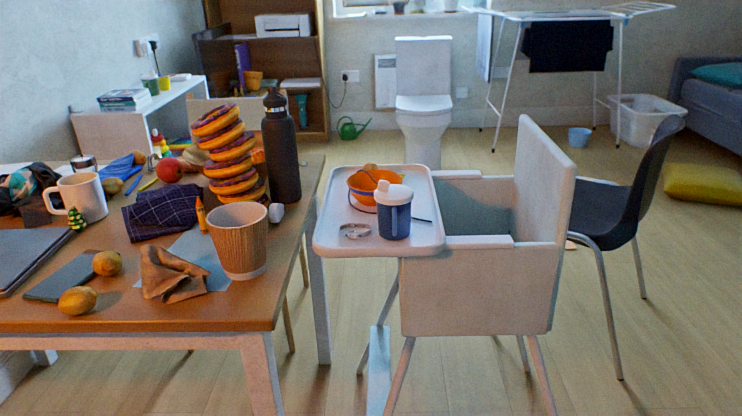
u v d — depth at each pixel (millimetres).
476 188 1219
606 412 1459
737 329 1761
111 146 1992
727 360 1626
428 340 1774
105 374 1670
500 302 963
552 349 1709
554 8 3697
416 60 3188
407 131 2999
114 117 1938
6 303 805
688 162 3238
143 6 2599
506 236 920
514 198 1206
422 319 985
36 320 762
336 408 1511
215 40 3118
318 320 1597
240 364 1696
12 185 1131
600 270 1481
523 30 3394
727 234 2374
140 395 1581
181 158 1337
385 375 1293
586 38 3178
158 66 2764
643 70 3882
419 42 3134
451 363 1667
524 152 1108
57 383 1638
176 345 826
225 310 771
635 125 3456
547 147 949
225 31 3317
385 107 3977
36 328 765
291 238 973
